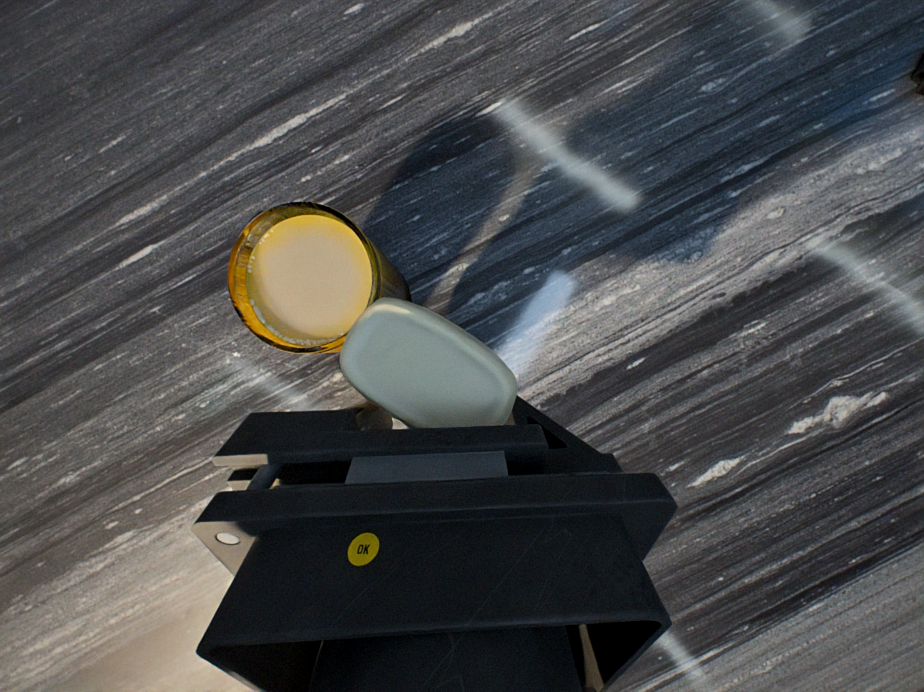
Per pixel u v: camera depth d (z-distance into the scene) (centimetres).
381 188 24.7
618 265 24.8
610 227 24.7
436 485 6.7
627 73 24.3
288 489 6.7
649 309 24.9
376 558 5.8
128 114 24.7
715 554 25.6
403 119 24.5
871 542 25.5
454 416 10.8
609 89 24.3
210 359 25.3
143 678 26.4
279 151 24.7
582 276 24.9
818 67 24.2
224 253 25.0
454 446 7.7
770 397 25.1
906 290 24.7
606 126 24.4
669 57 24.2
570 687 5.3
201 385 25.4
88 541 26.0
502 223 24.8
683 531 25.6
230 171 24.8
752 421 25.2
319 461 7.7
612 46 24.2
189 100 24.6
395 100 24.5
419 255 24.9
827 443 25.2
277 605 5.2
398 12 24.2
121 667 26.3
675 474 25.4
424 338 10.7
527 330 25.1
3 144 24.8
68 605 26.2
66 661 26.3
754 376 25.1
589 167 24.6
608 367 25.1
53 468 25.8
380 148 24.6
